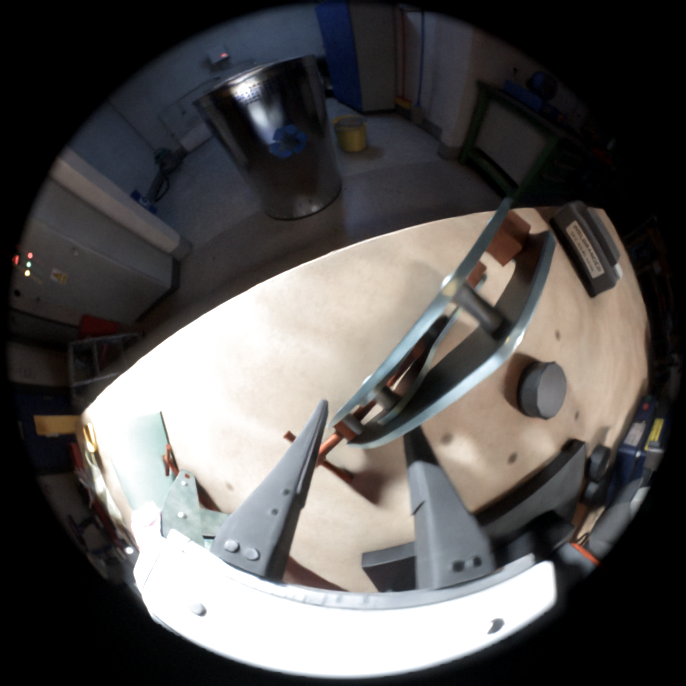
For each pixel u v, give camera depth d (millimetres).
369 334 148
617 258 62
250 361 156
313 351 151
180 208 1447
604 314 111
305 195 975
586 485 76
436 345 112
